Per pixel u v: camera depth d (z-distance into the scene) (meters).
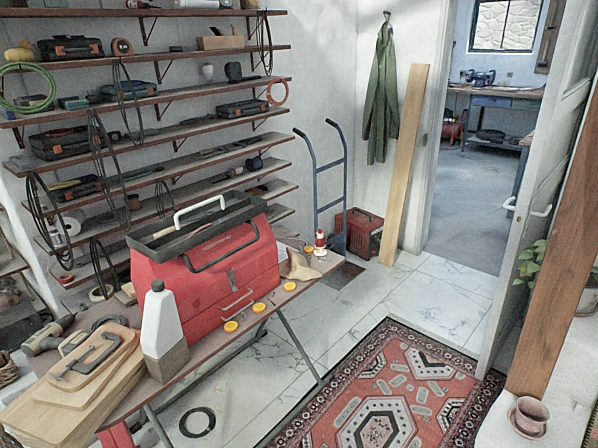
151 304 1.137
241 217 1.390
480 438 0.952
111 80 1.640
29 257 1.665
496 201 4.056
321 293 2.751
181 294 1.262
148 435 1.822
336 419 1.857
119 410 1.132
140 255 1.227
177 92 1.737
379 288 2.781
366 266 3.041
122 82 1.610
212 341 1.371
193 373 2.144
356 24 2.743
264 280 1.562
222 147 2.055
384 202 3.180
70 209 1.477
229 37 1.812
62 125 1.552
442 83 2.561
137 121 1.774
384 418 1.853
